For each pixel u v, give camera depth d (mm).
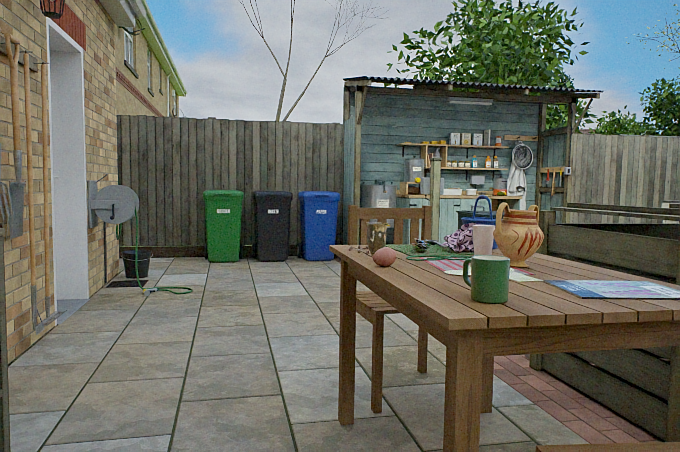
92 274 4479
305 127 6981
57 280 4250
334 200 6536
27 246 3031
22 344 2957
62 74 4135
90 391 2436
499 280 1118
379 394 2248
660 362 2031
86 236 4284
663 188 8265
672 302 1172
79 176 4222
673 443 1106
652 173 8203
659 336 1169
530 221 1613
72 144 4192
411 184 7291
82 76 4179
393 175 7224
